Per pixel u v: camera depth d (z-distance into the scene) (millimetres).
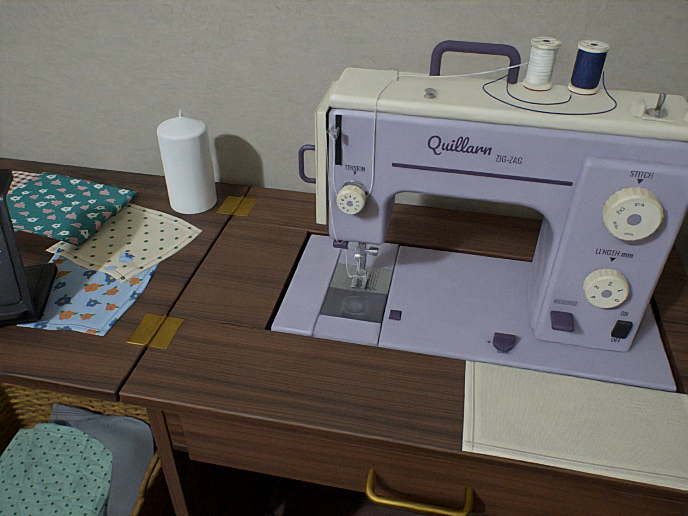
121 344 684
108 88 955
